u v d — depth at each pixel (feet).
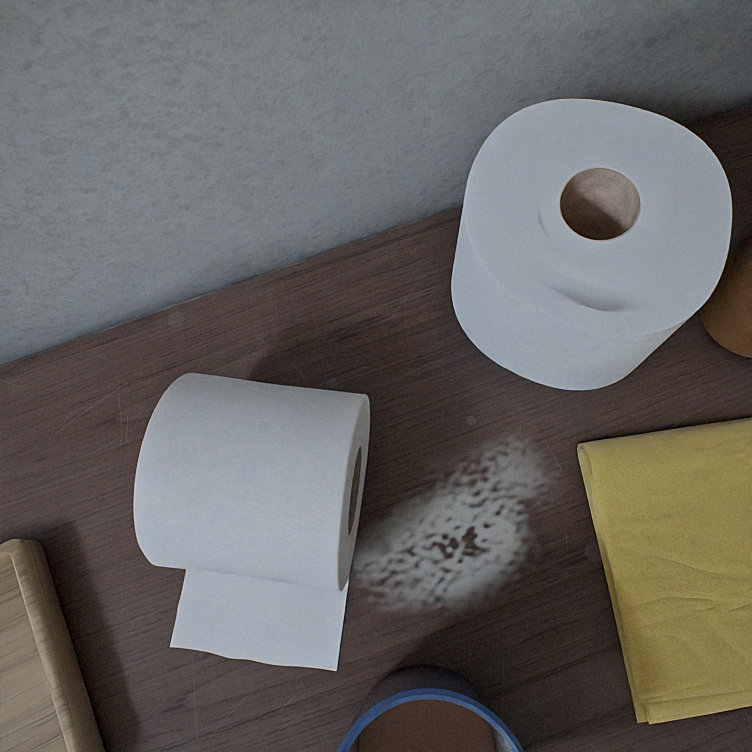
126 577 1.233
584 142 1.110
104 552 1.249
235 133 1.089
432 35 1.043
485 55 1.130
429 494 1.253
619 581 1.165
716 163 1.085
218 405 1.024
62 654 1.147
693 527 1.194
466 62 1.129
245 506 0.957
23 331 1.418
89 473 1.298
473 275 1.119
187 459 0.971
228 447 0.977
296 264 1.418
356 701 1.149
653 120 1.117
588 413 1.287
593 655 1.153
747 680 1.107
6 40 0.801
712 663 1.117
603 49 1.230
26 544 1.199
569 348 1.098
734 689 1.103
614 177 1.105
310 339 1.363
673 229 1.052
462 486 1.255
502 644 1.166
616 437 1.269
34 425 1.334
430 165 1.384
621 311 1.013
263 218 1.345
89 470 1.299
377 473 1.270
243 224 1.340
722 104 1.590
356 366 1.340
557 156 1.104
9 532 1.269
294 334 1.368
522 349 1.191
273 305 1.390
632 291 1.023
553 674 1.147
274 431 0.990
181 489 0.963
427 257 1.408
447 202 1.555
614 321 1.009
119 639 1.199
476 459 1.269
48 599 1.185
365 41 1.005
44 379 1.364
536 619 1.176
